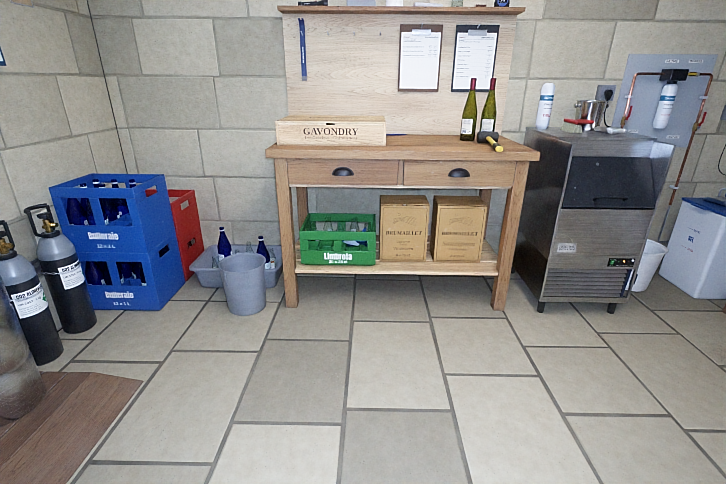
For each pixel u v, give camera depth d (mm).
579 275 1957
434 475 1219
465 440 1339
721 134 2282
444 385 1583
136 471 1224
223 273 1941
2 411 1309
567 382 1602
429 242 2397
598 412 1459
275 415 1433
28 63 1713
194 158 2375
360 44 2101
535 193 2080
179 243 2251
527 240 2178
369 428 1383
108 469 1229
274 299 2187
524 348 1808
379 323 1982
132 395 1512
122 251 1928
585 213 1829
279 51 2141
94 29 2112
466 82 2154
